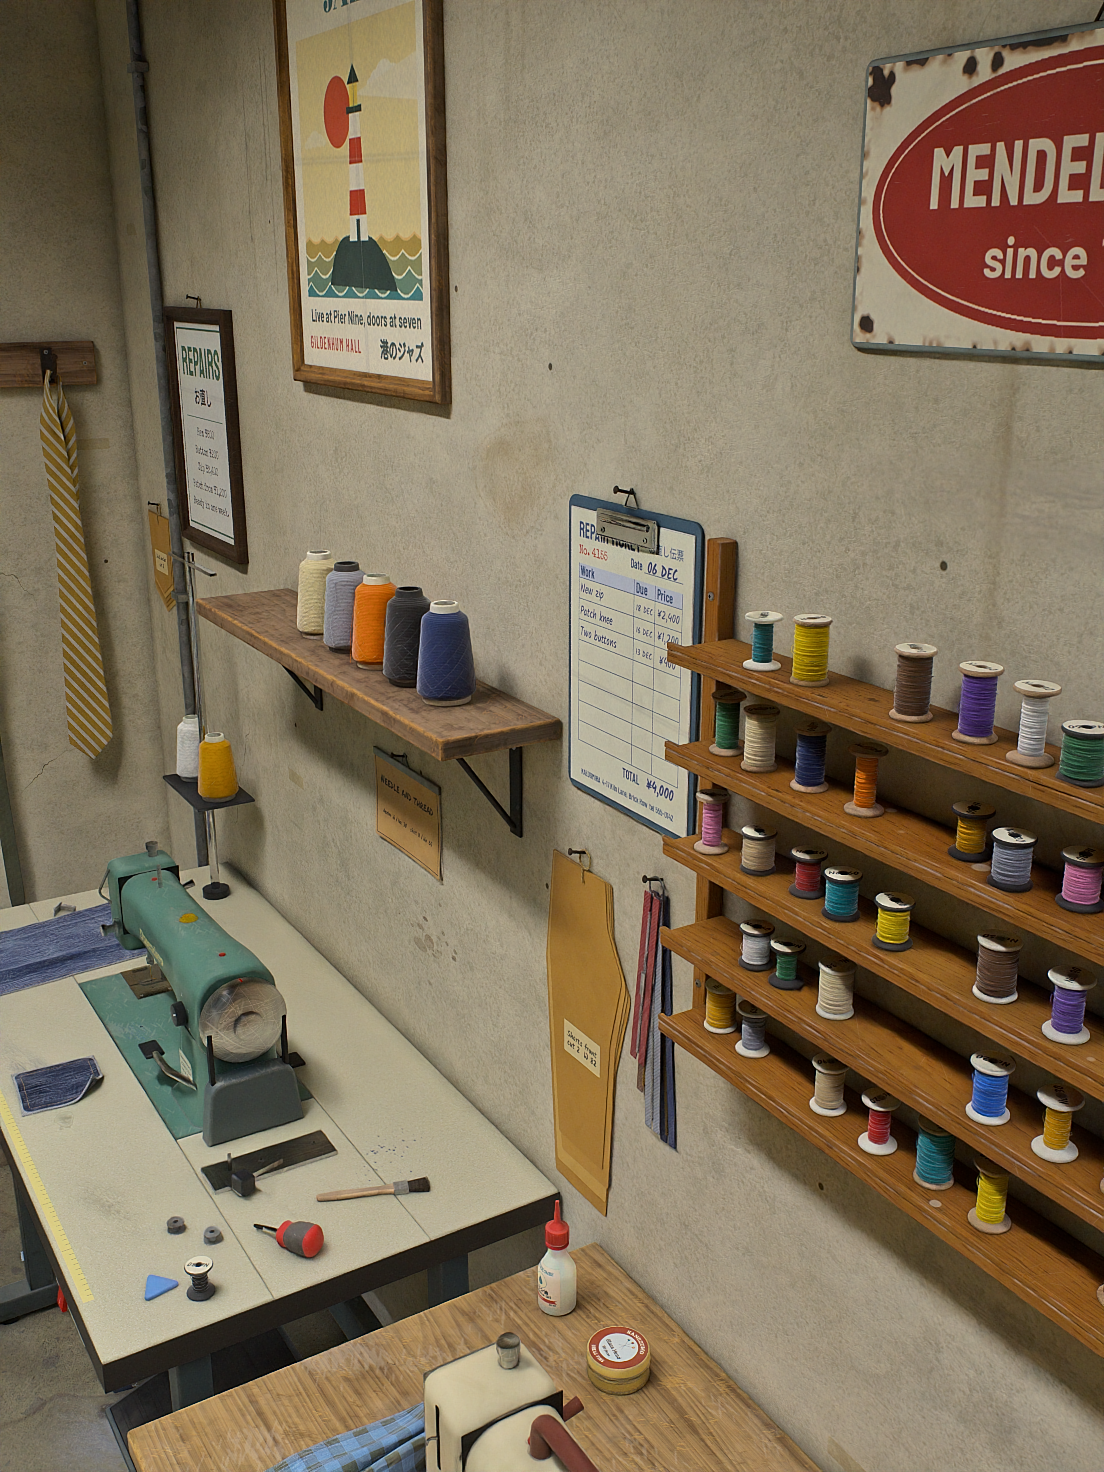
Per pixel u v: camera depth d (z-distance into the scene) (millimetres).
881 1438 1276
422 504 1763
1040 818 1007
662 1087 1494
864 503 1106
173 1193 1726
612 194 1322
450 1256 1668
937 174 985
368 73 1683
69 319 2682
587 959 1582
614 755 1464
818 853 1170
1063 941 910
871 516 1101
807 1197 1313
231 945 1885
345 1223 1672
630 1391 1443
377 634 1723
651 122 1255
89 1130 1853
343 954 2259
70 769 2906
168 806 3027
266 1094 1839
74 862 2961
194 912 1992
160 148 2389
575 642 1494
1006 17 924
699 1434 1394
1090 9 871
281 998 1829
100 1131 1851
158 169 2415
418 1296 2218
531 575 1562
